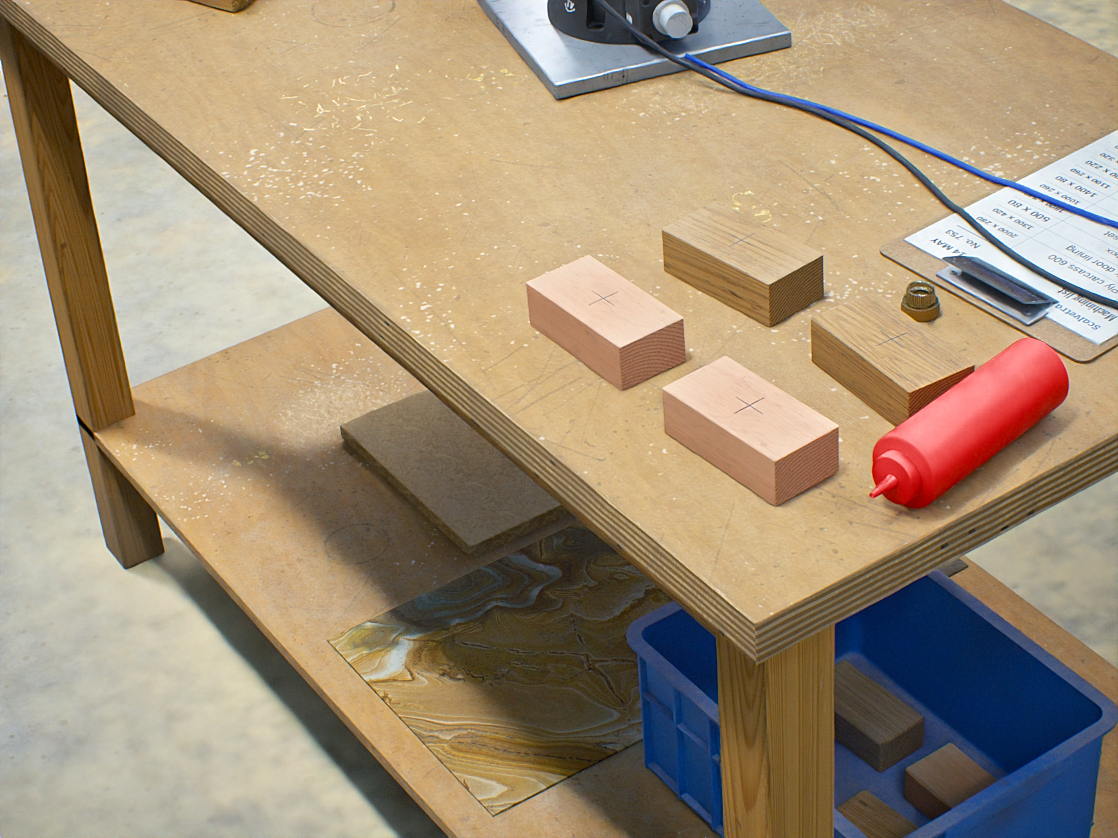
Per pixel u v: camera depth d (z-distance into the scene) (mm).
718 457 1641
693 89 2119
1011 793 2028
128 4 2377
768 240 1817
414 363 1834
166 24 2327
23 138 2679
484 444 2772
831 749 1670
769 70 2141
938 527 1575
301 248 1951
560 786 2317
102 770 2701
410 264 1906
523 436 1709
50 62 2622
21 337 3497
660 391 1731
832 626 1606
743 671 1616
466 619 2535
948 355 1671
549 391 1742
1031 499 1621
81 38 2319
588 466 1662
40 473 3203
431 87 2162
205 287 3572
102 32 2326
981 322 1775
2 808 2657
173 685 2819
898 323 1709
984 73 2109
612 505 1626
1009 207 1902
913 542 1566
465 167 2031
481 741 2374
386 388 2916
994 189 1931
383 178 2027
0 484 3188
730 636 1546
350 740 2717
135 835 2609
